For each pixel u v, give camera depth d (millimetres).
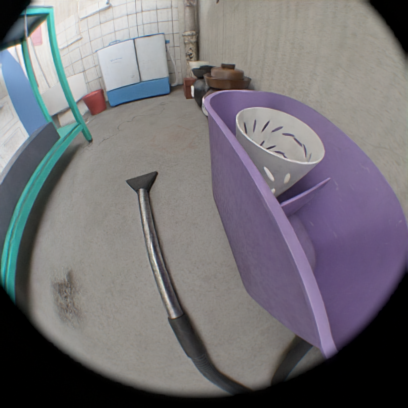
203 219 329
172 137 590
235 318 148
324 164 217
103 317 113
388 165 74
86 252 231
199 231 306
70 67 747
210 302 182
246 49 438
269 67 362
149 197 375
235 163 140
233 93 262
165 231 304
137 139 591
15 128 237
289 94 324
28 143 218
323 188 222
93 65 872
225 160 175
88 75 921
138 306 162
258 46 363
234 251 235
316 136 197
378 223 71
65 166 471
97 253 237
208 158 489
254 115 276
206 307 173
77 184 397
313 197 252
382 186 77
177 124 674
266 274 97
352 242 120
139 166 466
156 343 94
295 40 210
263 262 104
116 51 659
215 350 87
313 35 150
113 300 158
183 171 447
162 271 210
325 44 135
